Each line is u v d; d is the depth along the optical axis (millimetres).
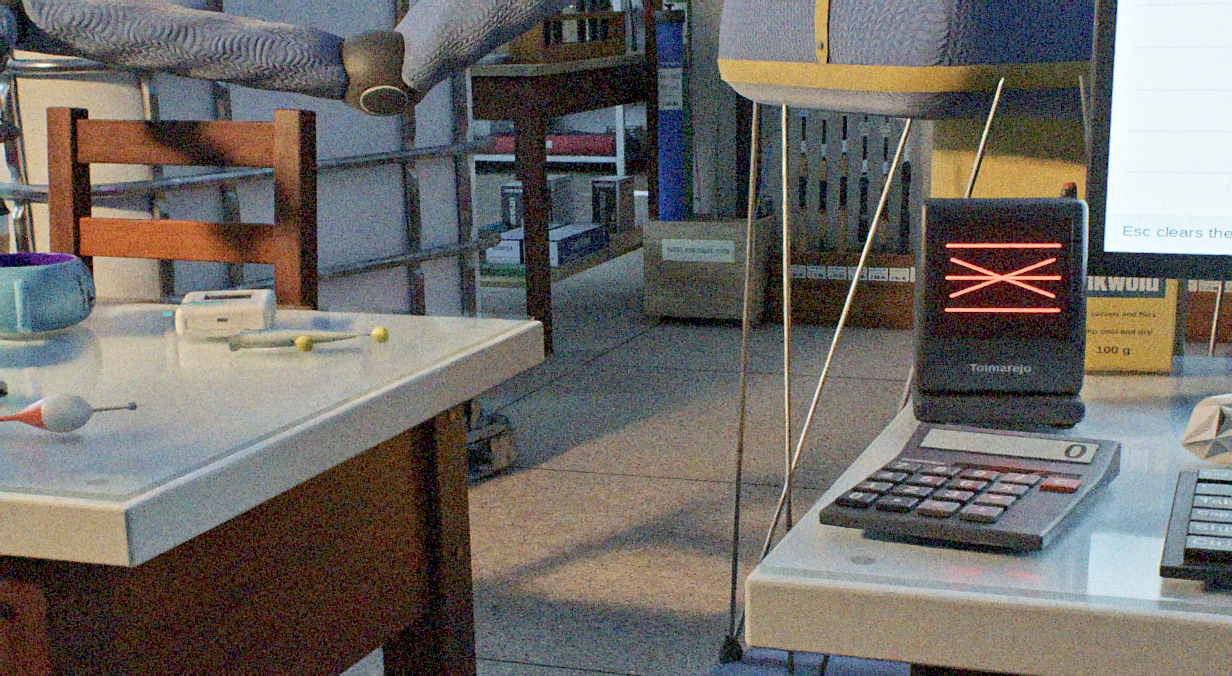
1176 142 1108
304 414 1170
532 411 4068
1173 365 1274
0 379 1295
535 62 4556
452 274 3373
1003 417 1074
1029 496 895
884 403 4088
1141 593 800
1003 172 1856
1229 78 1089
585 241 5079
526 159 4567
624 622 2694
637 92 5234
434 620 1528
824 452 3664
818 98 1732
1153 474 993
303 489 1308
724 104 5114
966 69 1585
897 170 5005
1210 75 1092
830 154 5053
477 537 3128
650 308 5102
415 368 1309
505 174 9470
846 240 5017
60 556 985
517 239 4917
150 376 1297
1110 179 1127
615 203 5570
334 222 3097
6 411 1193
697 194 5209
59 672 1036
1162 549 861
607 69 4991
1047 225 1062
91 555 978
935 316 1070
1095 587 808
